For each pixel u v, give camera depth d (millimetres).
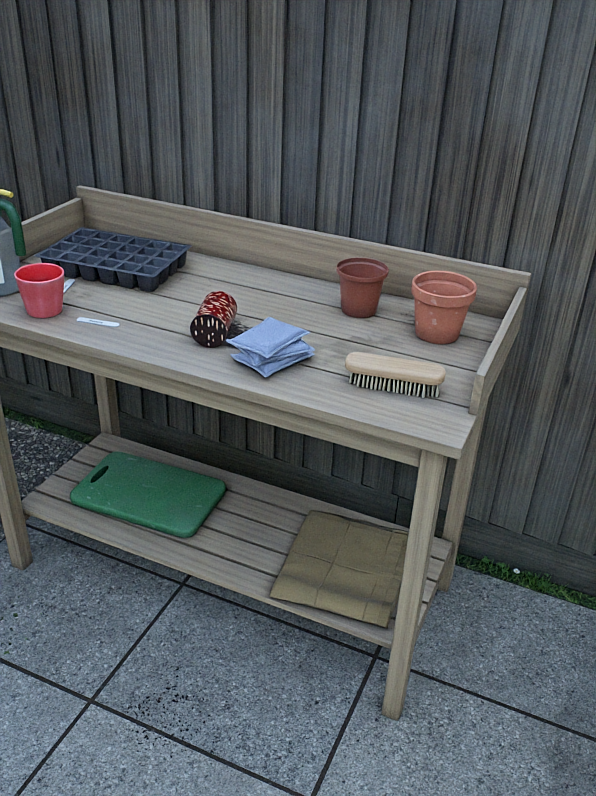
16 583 2226
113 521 2167
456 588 2276
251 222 1997
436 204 1897
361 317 1815
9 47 2178
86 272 1918
